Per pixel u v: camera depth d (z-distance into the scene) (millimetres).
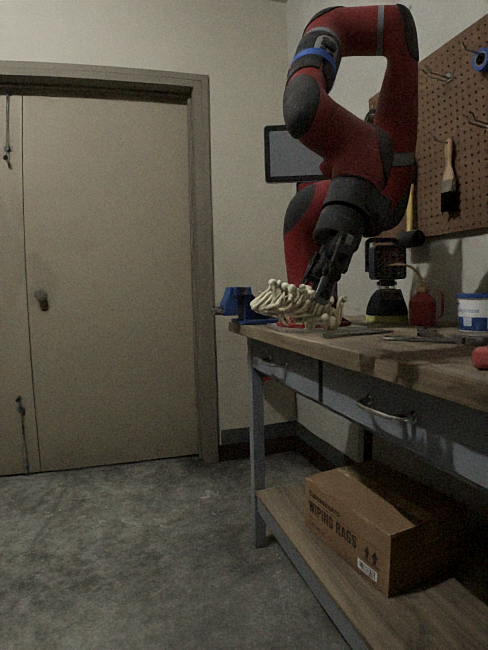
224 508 1885
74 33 2037
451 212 1248
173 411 2464
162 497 2000
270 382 2495
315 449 2312
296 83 654
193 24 2210
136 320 2366
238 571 1433
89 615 1214
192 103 2271
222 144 2310
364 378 804
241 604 1267
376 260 1321
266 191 2404
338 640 1104
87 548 1573
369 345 796
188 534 1676
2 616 1188
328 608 1008
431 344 784
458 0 1152
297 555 1193
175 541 1626
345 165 652
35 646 1080
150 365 2407
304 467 2314
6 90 2056
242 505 1909
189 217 2411
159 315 2402
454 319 1294
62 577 1393
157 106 2310
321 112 628
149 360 2403
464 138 1172
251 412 1533
